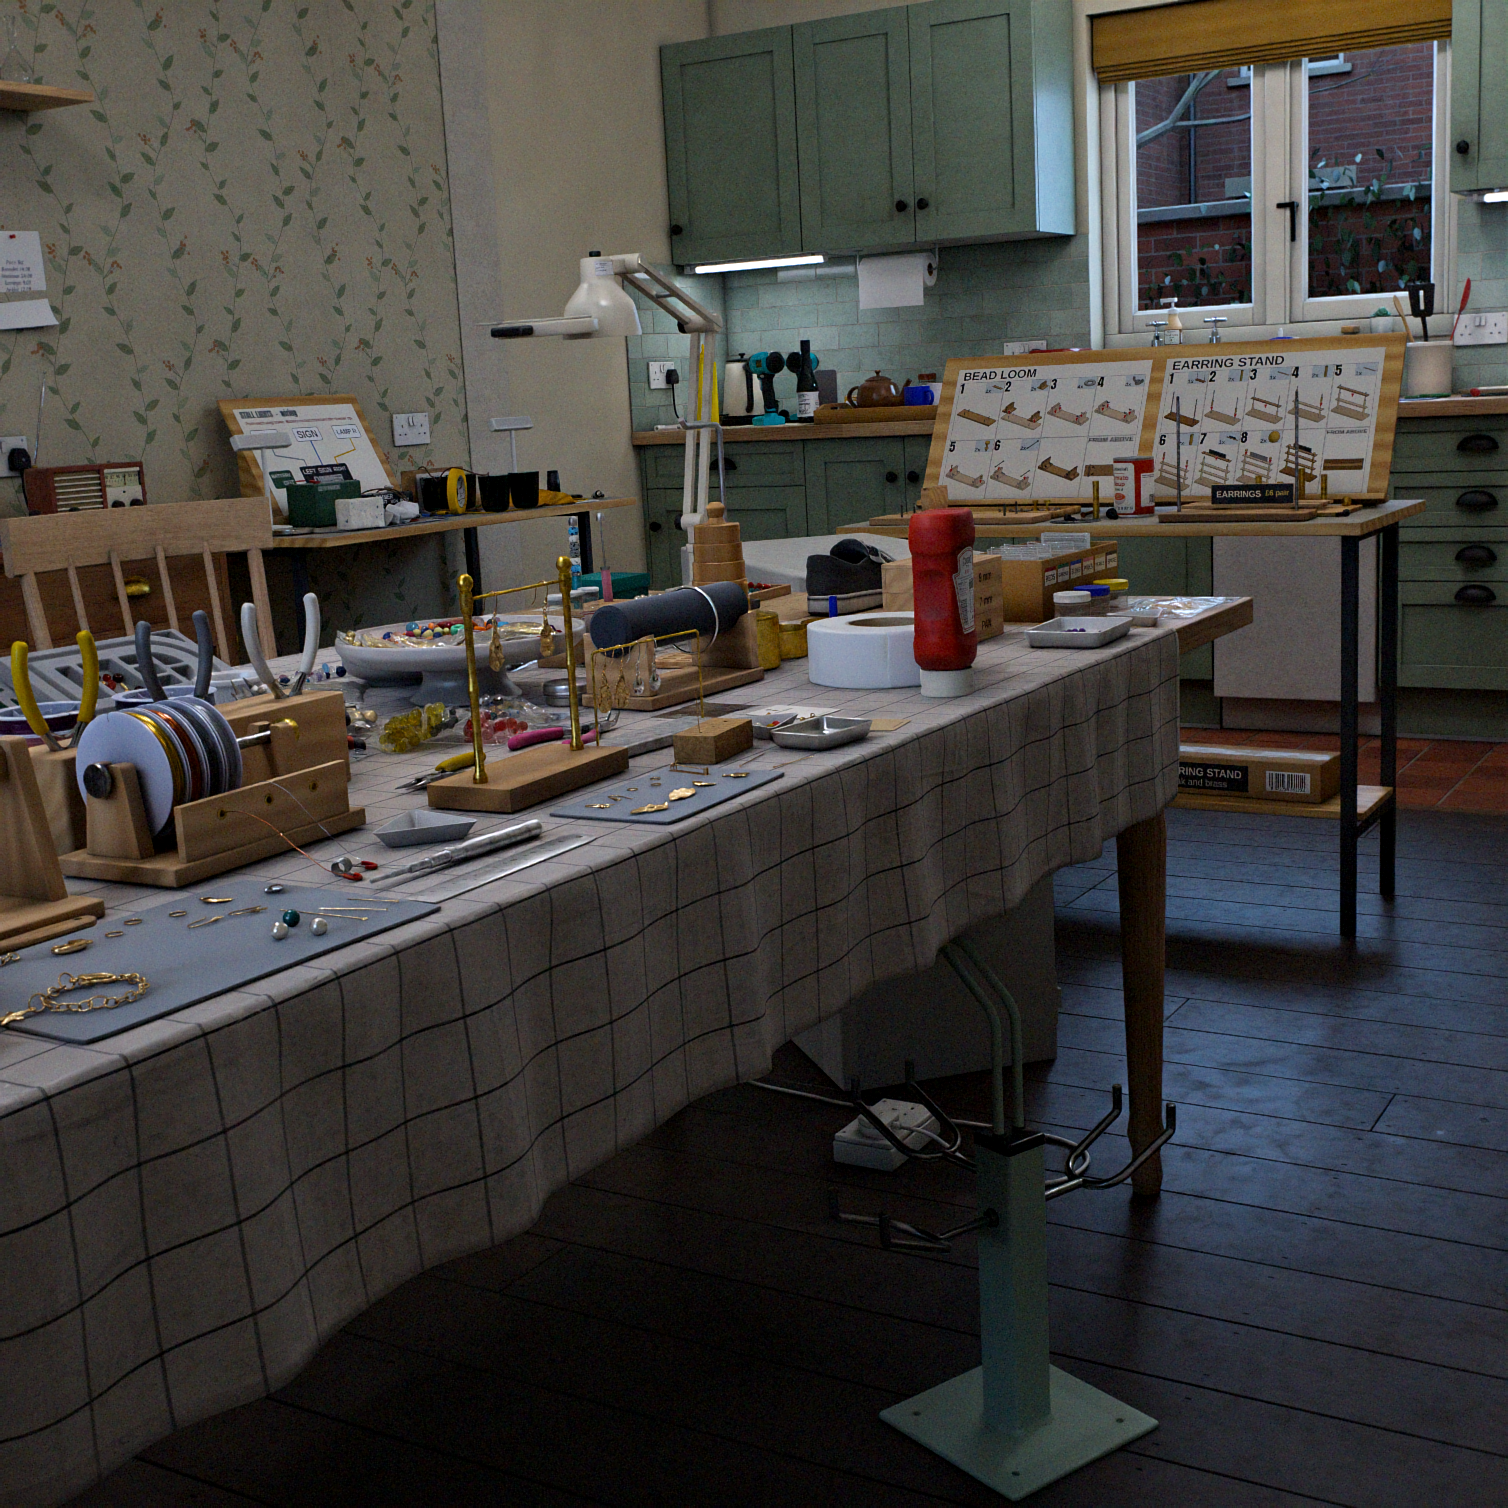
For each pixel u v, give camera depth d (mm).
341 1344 2143
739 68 6097
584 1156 1170
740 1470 1851
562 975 1146
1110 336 6072
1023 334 6096
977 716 1640
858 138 5931
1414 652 5102
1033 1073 2860
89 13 4297
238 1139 915
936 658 1692
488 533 5593
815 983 1415
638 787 1380
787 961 1382
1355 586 3333
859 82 5895
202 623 1364
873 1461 1855
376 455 4984
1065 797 1827
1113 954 3421
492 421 5115
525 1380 2043
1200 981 3244
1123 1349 2042
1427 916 3549
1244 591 5287
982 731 1648
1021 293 6075
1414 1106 2658
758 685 1836
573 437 5934
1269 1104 2693
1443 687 5072
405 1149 1036
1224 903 3706
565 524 5922
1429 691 5156
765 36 6021
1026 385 3891
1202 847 4144
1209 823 4356
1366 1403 1912
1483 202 5331
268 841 1222
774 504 6021
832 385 6125
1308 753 3647
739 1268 2277
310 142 4904
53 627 3802
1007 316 6112
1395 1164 2472
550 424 5831
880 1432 1905
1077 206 5936
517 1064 1097
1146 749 2002
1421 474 5000
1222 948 3422
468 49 5407
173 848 1208
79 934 1062
